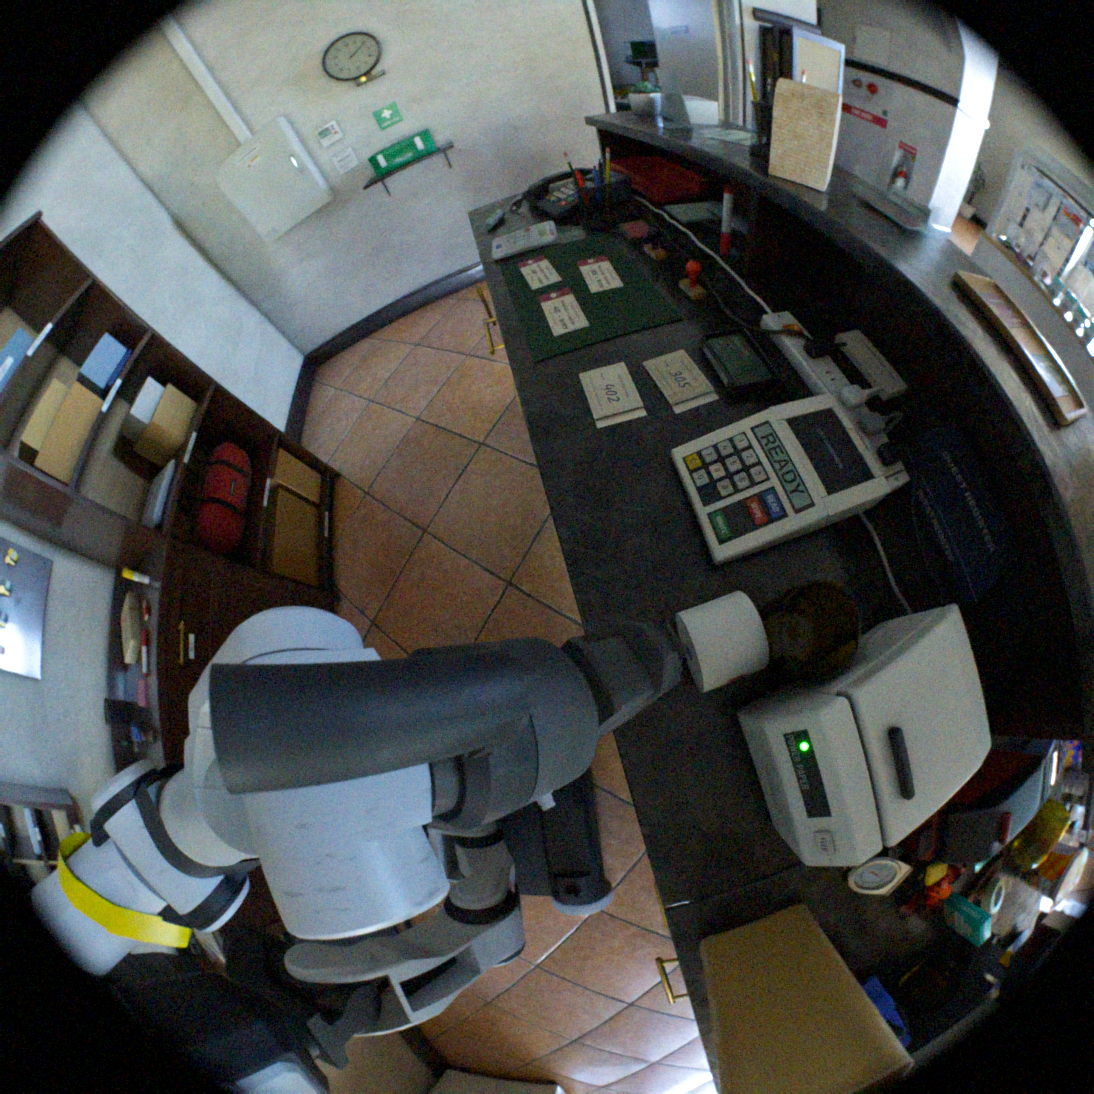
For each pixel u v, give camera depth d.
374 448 1.682
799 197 0.242
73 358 0.369
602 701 0.177
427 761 0.087
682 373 0.413
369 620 1.363
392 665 0.092
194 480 1.065
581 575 0.361
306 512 1.415
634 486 0.381
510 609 1.255
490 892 0.439
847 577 0.297
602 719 0.176
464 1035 0.523
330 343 2.048
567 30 0.587
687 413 0.397
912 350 0.325
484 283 2.014
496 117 1.049
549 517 1.342
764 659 0.244
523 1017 0.587
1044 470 0.099
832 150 0.187
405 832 0.084
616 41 1.480
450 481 1.496
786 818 0.187
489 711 0.100
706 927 0.201
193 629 0.663
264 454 1.214
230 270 1.220
